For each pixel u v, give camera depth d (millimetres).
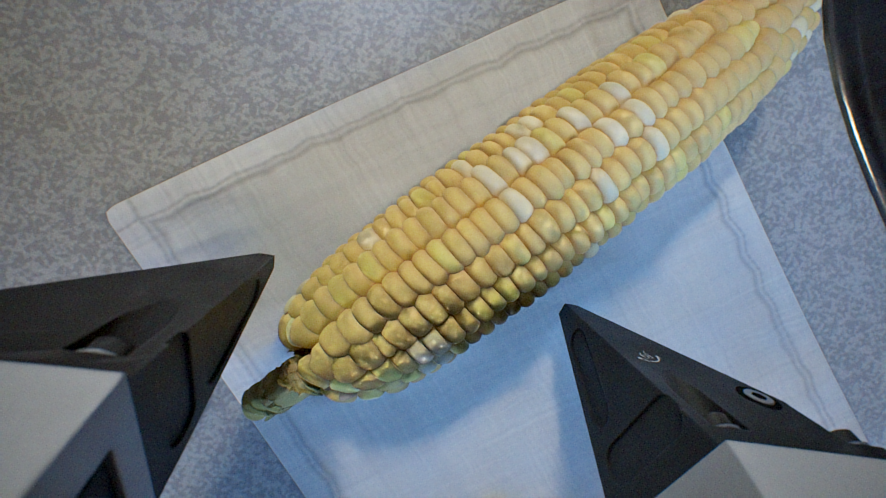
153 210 133
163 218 133
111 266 134
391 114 136
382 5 134
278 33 133
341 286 98
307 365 101
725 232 148
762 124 147
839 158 150
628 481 86
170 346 64
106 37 129
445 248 95
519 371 146
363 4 134
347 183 137
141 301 73
